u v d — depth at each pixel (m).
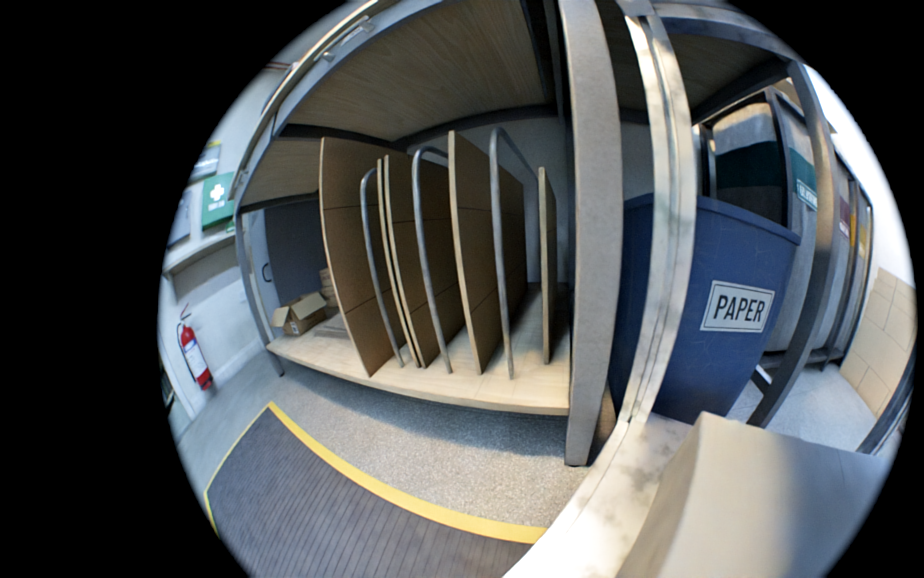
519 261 0.605
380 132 0.364
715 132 0.387
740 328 0.229
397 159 0.213
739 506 0.065
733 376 0.271
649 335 0.214
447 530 0.230
